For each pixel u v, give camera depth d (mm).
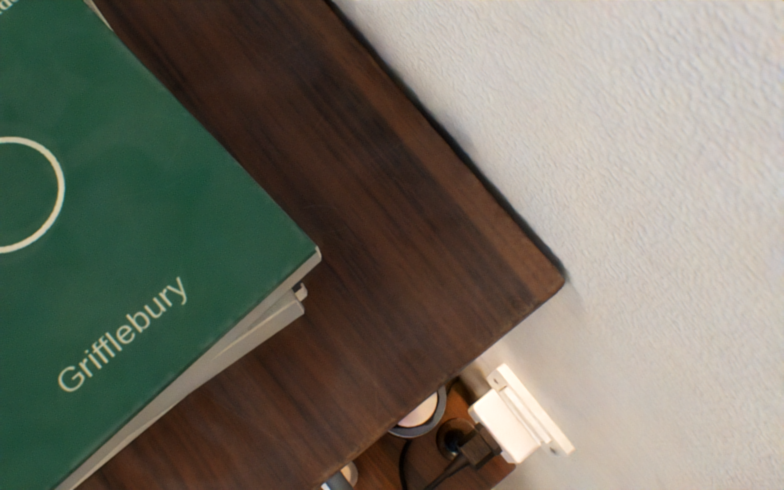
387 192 392
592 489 706
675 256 280
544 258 383
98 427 298
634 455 506
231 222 316
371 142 399
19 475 294
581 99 264
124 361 304
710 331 296
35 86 333
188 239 315
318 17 417
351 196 392
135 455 363
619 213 296
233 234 315
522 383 663
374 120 402
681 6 193
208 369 332
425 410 751
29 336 307
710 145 220
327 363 372
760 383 290
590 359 450
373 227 388
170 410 368
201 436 365
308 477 359
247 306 308
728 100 201
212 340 305
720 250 252
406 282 381
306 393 368
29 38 338
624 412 462
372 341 374
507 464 912
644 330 351
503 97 316
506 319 375
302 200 392
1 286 312
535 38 264
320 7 418
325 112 403
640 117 241
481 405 760
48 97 332
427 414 750
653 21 206
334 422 365
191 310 308
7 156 325
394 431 748
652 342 352
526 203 373
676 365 346
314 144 399
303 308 351
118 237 316
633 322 356
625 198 284
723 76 197
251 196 319
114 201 320
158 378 302
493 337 374
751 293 253
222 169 322
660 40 209
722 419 343
